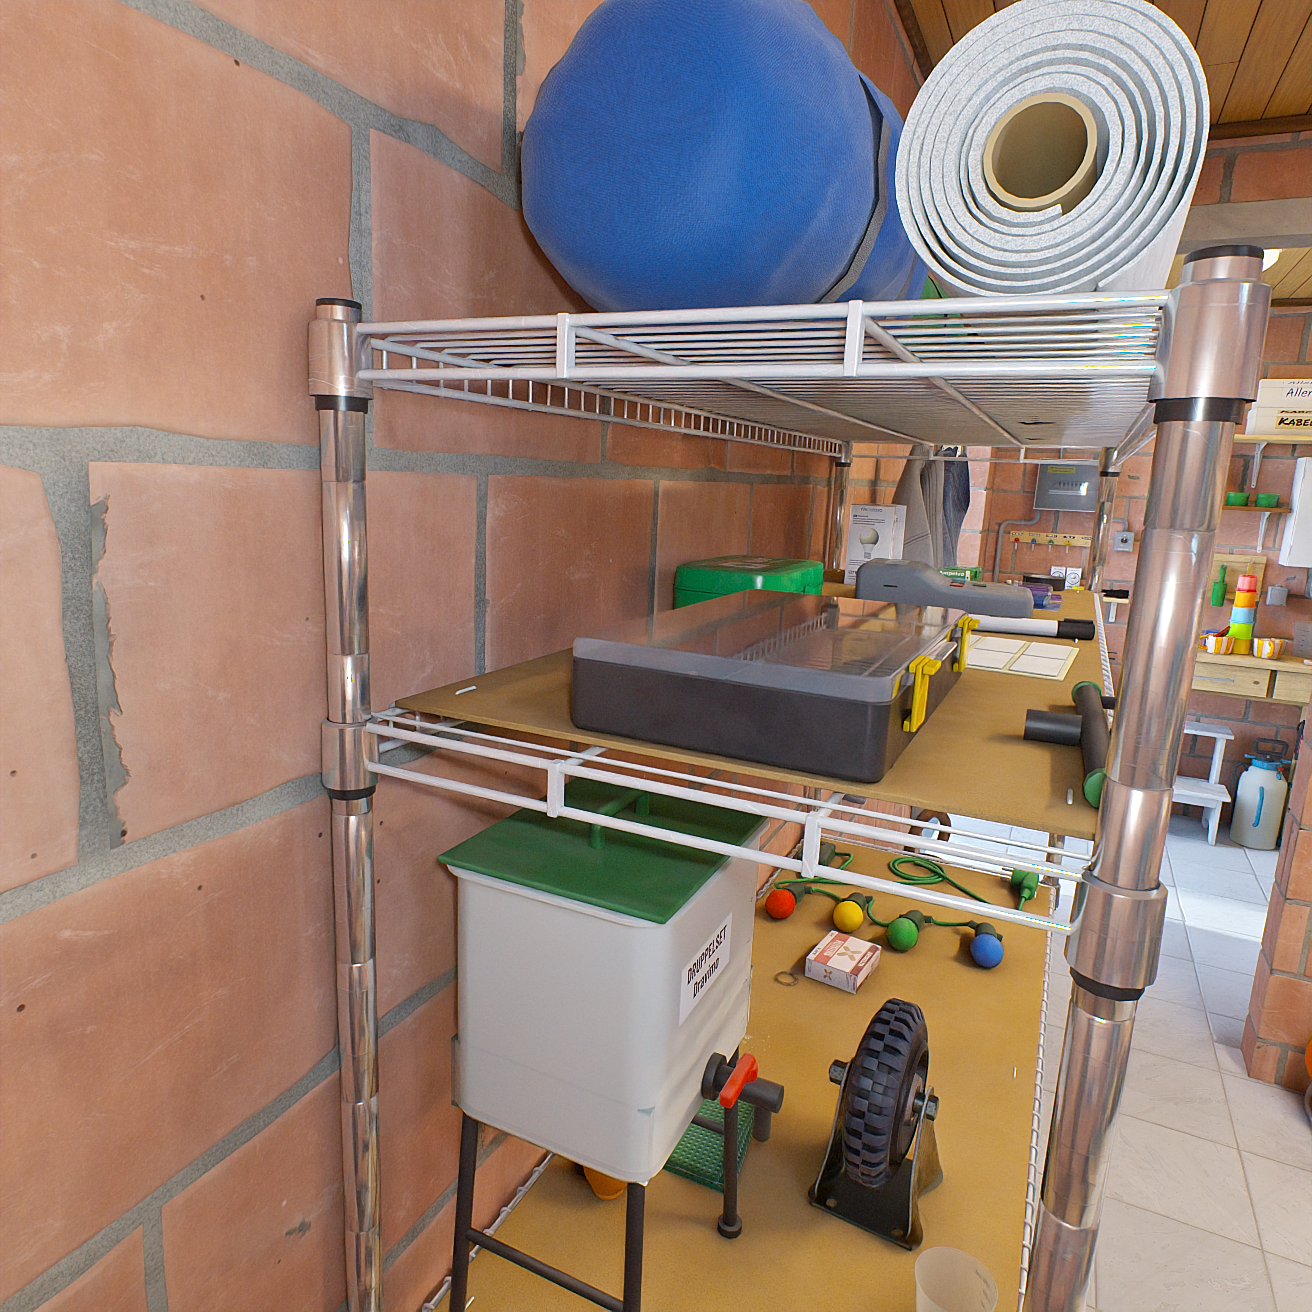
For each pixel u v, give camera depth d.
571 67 0.492
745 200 0.473
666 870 0.575
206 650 0.461
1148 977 0.353
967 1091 0.965
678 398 0.848
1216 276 0.305
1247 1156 2.071
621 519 0.864
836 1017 1.087
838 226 0.519
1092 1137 0.371
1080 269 0.339
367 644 0.524
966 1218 0.797
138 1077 0.457
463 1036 0.604
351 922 0.548
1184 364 0.311
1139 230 0.337
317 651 0.530
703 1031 0.615
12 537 0.370
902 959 1.227
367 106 0.516
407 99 0.541
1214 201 2.085
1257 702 4.064
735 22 0.454
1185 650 0.329
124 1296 0.465
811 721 0.446
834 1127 0.799
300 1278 0.587
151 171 0.405
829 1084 0.966
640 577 0.918
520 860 0.580
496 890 0.568
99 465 0.400
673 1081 0.572
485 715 0.535
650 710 0.487
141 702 0.432
